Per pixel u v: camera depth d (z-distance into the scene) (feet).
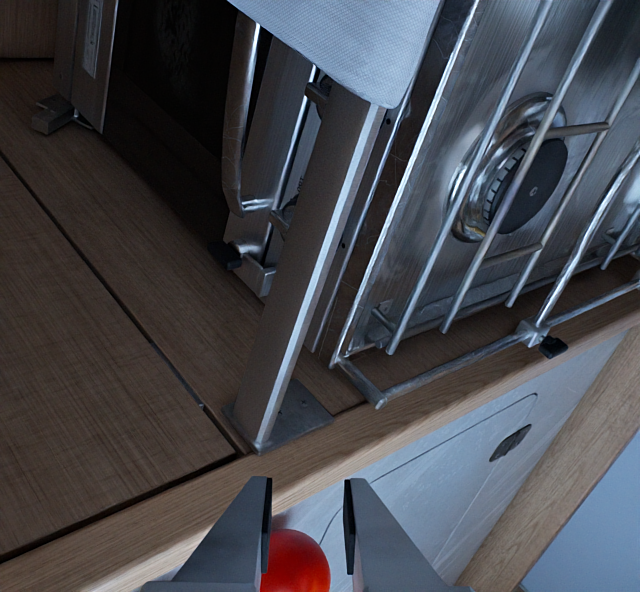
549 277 1.956
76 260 1.701
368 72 0.965
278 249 1.567
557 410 2.687
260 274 1.573
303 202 1.142
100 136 2.192
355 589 0.727
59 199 1.874
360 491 0.811
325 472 1.411
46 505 1.189
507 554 3.284
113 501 1.230
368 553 0.689
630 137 1.964
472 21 1.120
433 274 1.699
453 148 1.417
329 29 0.974
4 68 2.360
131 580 1.152
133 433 1.354
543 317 1.809
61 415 1.339
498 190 1.486
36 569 1.091
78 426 1.331
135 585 1.172
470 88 1.329
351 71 0.974
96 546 1.147
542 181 1.560
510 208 1.542
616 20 1.524
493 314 2.044
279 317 1.250
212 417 1.454
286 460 1.397
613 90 1.720
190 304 1.696
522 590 3.682
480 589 3.451
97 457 1.290
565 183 1.871
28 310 1.527
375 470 1.788
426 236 1.564
